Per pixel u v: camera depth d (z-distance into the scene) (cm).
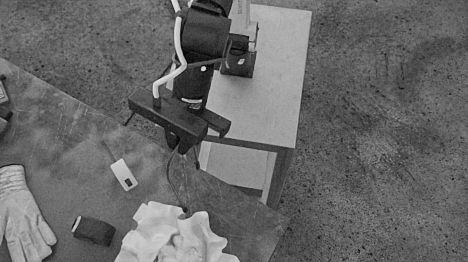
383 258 176.8
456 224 181.8
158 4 239.5
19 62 225.8
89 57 225.6
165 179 104.2
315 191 190.1
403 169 193.0
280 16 121.6
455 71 214.2
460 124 201.6
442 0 233.8
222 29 56.2
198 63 58.1
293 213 186.2
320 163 195.6
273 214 99.6
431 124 202.1
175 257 93.4
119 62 223.5
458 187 188.6
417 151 196.5
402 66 216.4
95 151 108.1
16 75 118.9
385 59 218.6
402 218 183.6
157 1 240.5
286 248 179.9
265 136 105.7
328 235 181.6
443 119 203.0
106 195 103.0
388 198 187.6
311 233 182.3
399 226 182.2
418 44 221.9
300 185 191.5
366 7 233.5
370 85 212.3
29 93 116.2
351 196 188.5
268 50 116.7
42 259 97.0
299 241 181.0
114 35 231.3
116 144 108.7
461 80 211.8
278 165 116.6
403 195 187.9
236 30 98.7
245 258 95.6
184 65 57.9
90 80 219.4
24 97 115.7
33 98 115.5
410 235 180.5
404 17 229.7
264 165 169.6
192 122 59.7
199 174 104.5
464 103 206.3
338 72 216.2
